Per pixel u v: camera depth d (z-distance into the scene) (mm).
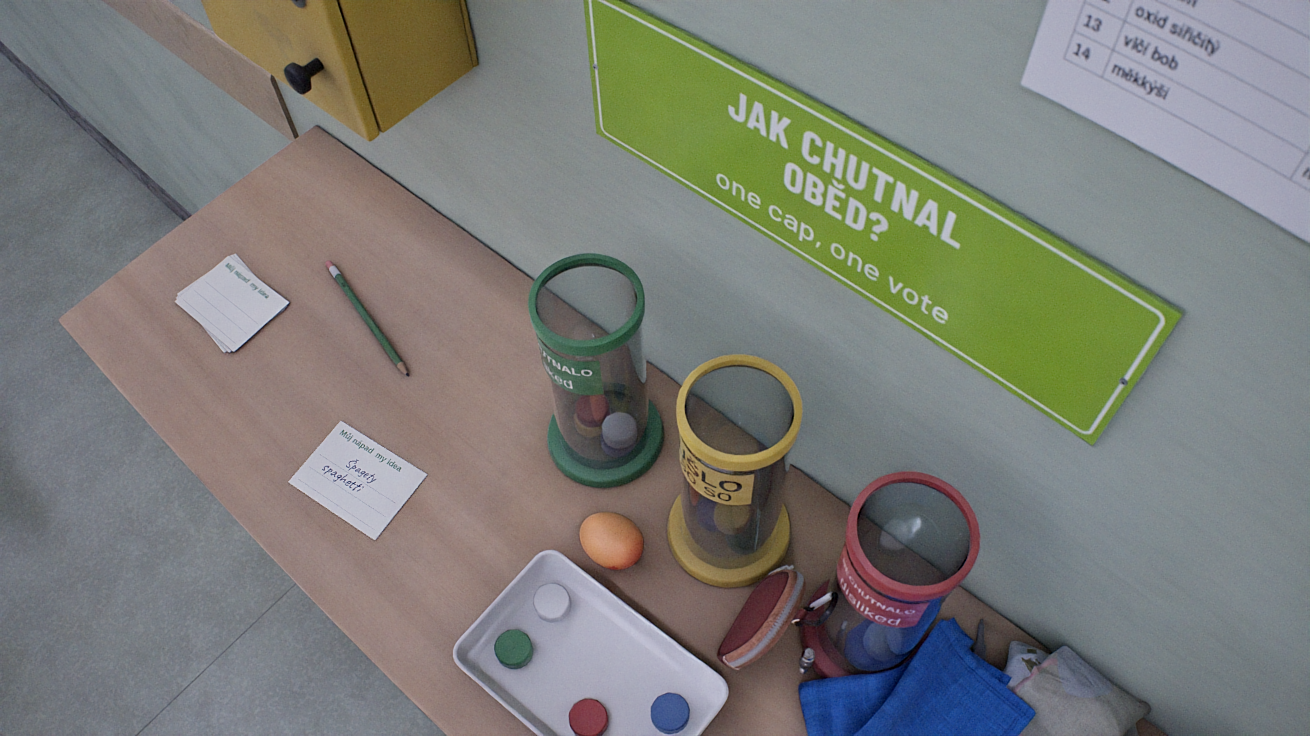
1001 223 497
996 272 524
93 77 1830
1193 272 437
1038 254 493
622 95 651
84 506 1732
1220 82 362
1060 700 700
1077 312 501
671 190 701
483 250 994
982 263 527
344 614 792
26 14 1910
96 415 1838
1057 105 430
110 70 1681
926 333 603
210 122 1429
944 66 460
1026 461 627
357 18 636
